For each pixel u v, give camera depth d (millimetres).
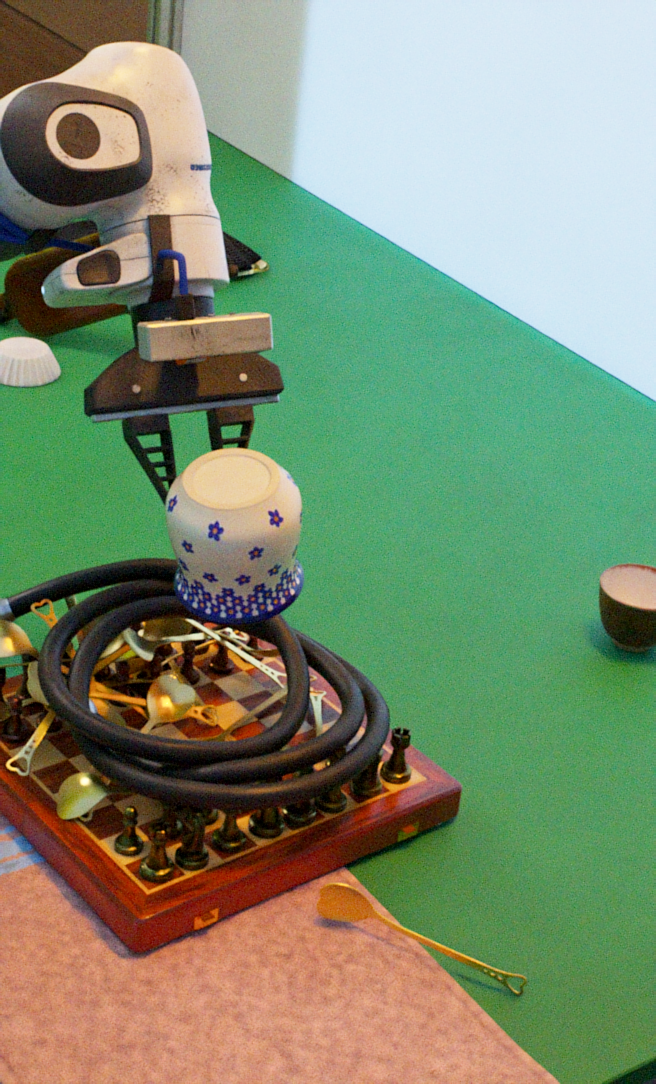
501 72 2239
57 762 1386
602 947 1323
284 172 2670
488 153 2290
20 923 1275
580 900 1364
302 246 2443
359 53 2464
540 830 1431
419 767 1429
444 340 2226
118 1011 1213
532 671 1622
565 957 1310
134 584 1445
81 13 3264
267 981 1251
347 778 1313
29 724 1424
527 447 2001
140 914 1248
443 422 2032
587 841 1425
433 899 1348
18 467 1842
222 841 1314
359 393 2073
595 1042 1241
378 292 2334
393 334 2225
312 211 2562
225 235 2376
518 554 1798
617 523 1874
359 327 2233
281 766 1298
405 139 2421
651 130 2054
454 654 1633
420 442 1984
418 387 2103
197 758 1303
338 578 1723
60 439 1903
